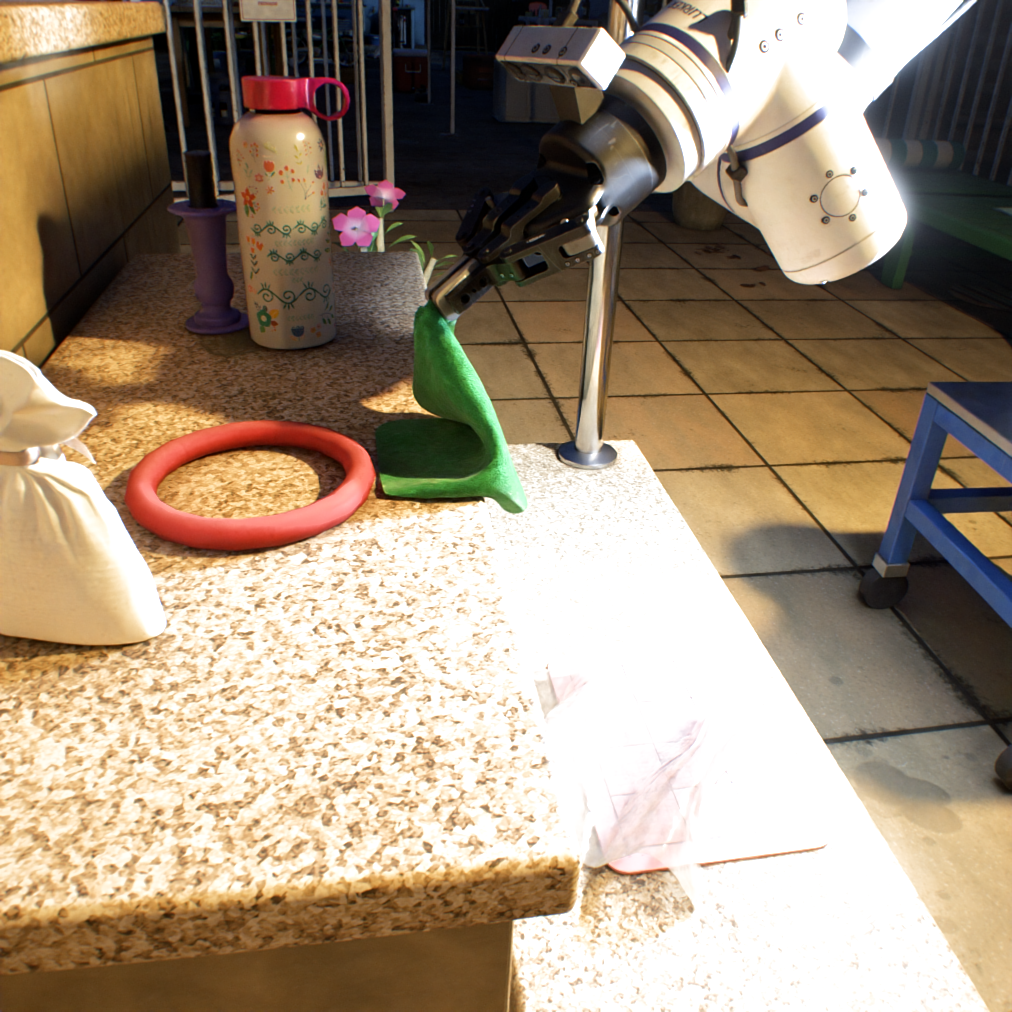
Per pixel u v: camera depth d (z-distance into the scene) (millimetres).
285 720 371
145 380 682
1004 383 1197
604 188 543
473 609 444
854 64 691
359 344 769
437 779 347
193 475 553
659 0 14489
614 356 2281
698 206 3574
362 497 517
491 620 437
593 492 1105
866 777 1054
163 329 785
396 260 1016
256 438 580
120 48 1013
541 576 940
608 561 971
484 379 2107
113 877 300
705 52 539
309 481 552
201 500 526
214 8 5436
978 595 1400
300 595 448
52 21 721
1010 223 2620
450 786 344
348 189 3499
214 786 338
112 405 640
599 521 1044
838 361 2326
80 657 399
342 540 495
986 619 1344
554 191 545
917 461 1222
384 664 405
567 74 510
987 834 982
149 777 340
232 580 457
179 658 402
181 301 857
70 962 299
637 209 3956
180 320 808
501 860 315
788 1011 535
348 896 304
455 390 546
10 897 291
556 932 579
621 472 1155
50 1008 343
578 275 2942
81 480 374
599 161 539
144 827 319
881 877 624
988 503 1274
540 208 546
